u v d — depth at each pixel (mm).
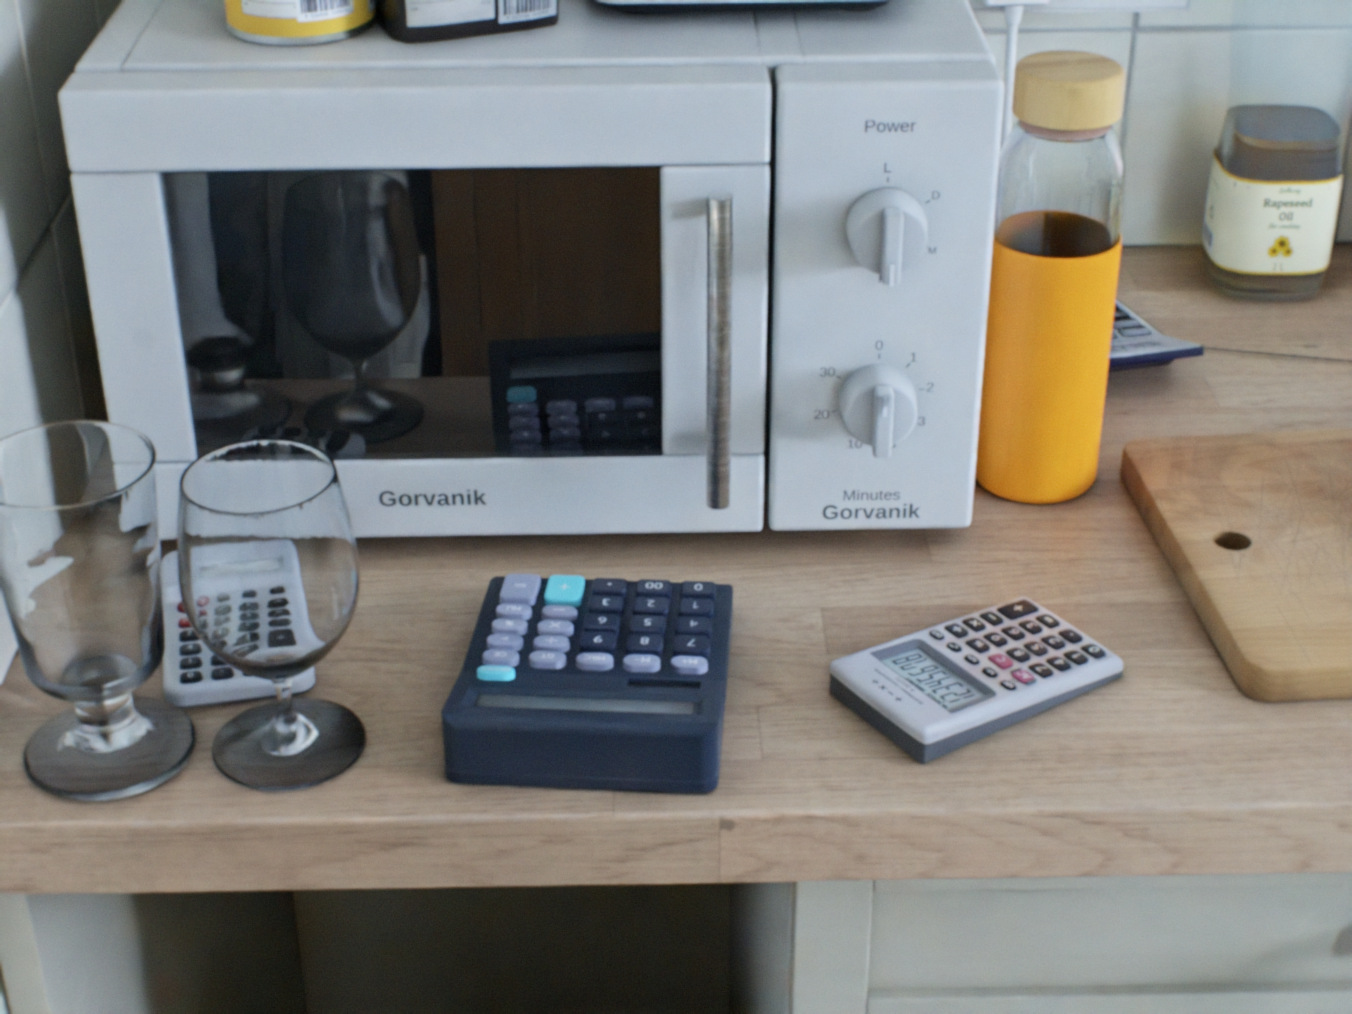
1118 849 936
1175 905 1016
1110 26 1380
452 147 992
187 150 991
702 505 1092
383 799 933
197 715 988
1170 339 1282
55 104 1115
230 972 1472
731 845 931
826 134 993
